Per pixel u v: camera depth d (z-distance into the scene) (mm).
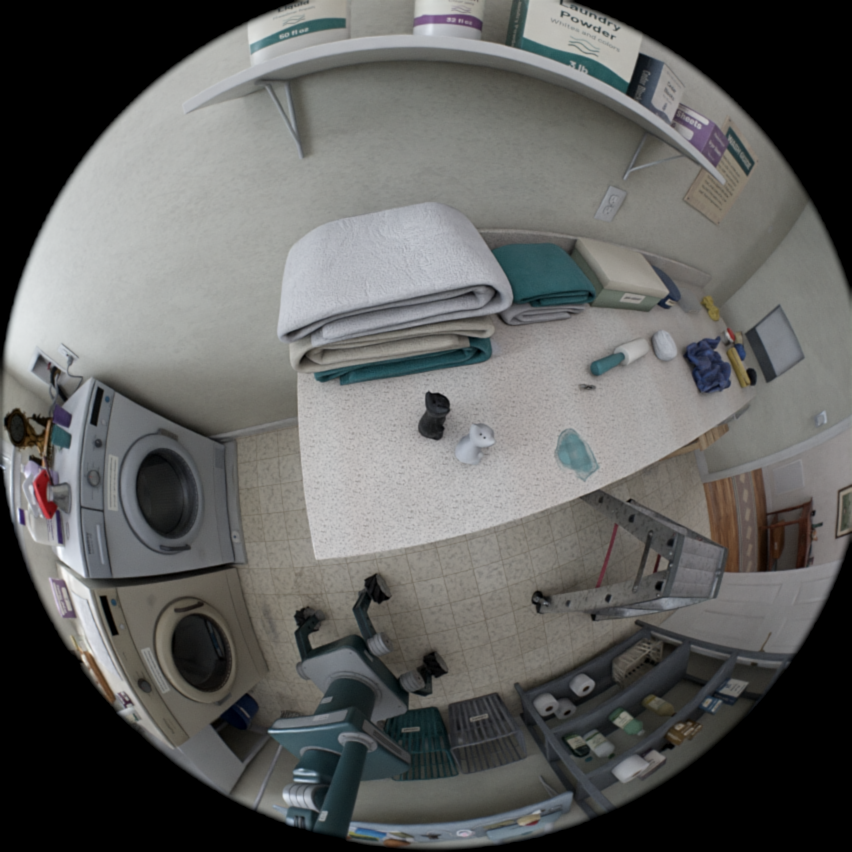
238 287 487
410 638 1006
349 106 204
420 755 571
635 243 570
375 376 442
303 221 402
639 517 723
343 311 279
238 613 869
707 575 457
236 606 883
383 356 388
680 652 515
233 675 535
